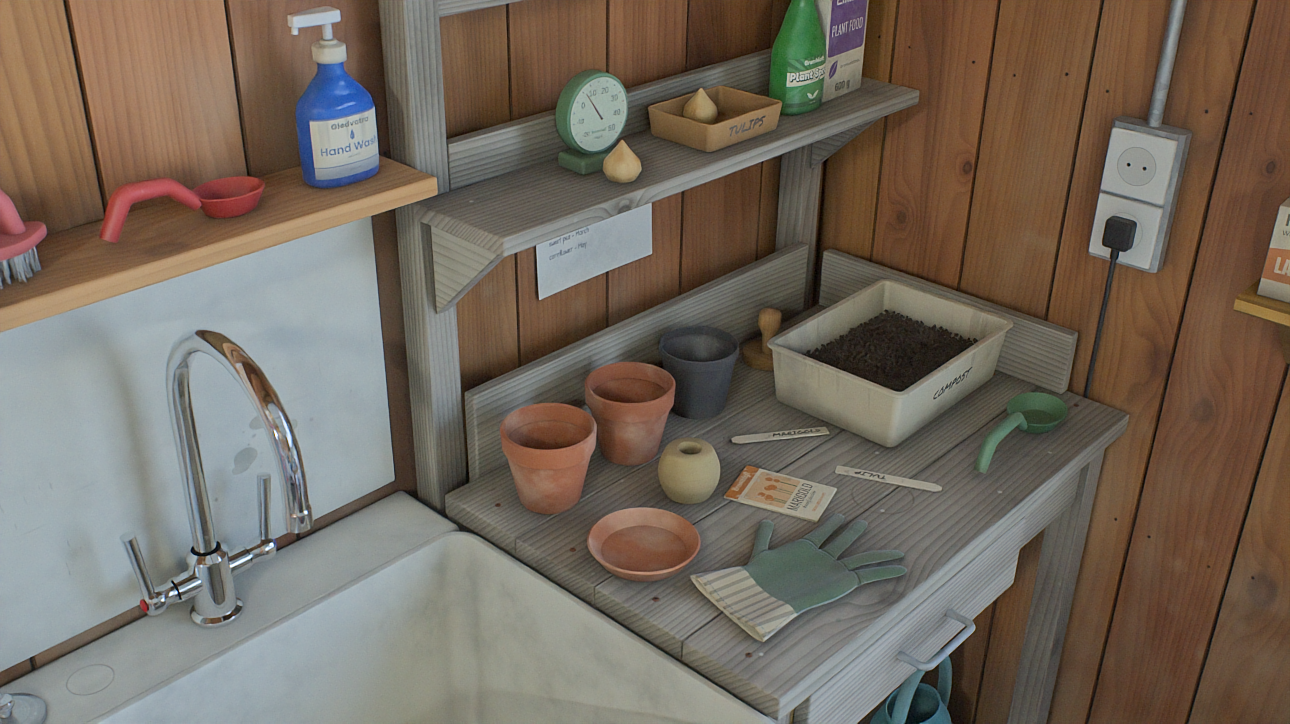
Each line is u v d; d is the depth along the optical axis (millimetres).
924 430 1661
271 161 1282
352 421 1466
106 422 1236
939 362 1738
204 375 1300
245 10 1207
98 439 1236
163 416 1281
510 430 1489
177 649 1297
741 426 1663
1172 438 1768
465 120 1449
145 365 1247
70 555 1256
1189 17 1566
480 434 1527
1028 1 1700
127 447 1262
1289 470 1670
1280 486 1686
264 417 1093
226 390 1326
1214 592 1803
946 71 1818
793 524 1471
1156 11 1590
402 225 1400
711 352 1716
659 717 1328
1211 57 1563
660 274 1805
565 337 1700
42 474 1205
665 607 1336
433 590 1486
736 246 1917
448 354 1473
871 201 1983
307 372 1395
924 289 1845
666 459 1486
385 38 1308
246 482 1384
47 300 1027
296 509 1120
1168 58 1581
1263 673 1793
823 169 2021
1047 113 1735
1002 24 1736
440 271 1402
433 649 1513
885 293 1867
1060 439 1646
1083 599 1959
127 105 1154
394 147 1361
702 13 1686
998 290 1880
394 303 1462
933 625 1444
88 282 1049
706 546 1431
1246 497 1723
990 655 2123
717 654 1273
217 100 1217
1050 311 1832
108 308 1198
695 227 1827
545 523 1466
